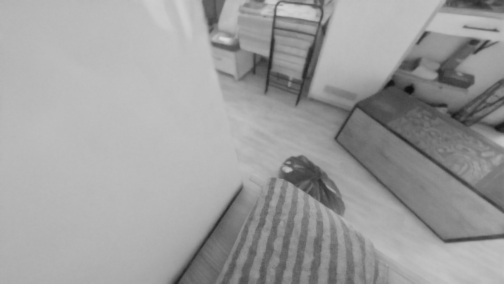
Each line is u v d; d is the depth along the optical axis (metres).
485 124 1.486
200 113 0.156
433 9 0.920
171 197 0.174
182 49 0.113
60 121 0.077
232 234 0.321
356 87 1.441
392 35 1.086
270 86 2.022
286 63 1.602
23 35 0.060
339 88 1.534
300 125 1.628
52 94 0.072
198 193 0.220
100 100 0.087
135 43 0.089
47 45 0.065
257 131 1.621
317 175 0.852
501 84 1.173
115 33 0.081
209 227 0.313
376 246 1.021
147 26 0.091
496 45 1.173
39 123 0.072
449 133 0.961
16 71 0.062
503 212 0.726
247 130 1.638
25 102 0.066
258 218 0.310
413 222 1.082
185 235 0.241
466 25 1.016
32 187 0.079
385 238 1.042
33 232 0.087
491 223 0.776
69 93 0.076
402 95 1.170
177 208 0.192
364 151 1.256
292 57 1.531
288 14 1.421
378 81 1.314
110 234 0.128
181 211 0.203
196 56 0.125
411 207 1.101
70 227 0.101
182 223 0.218
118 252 0.144
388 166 1.129
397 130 0.999
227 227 0.328
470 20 1.002
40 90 0.068
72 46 0.071
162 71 0.108
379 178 1.234
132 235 0.149
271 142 1.533
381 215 1.119
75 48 0.072
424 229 1.055
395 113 1.078
